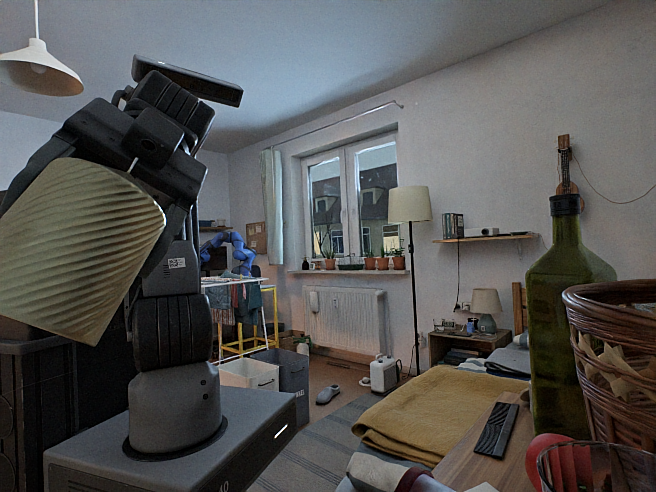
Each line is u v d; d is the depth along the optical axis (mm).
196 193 278
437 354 2577
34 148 3329
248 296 2708
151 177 259
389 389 2704
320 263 3934
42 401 547
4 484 539
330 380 2996
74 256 169
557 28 2290
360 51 2501
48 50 2308
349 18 2138
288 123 3829
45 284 160
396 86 3075
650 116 2002
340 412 2384
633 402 328
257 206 4450
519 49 2439
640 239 2041
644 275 2032
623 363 215
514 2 2068
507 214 2511
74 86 1784
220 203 4769
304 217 4116
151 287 569
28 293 155
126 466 488
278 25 2170
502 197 2531
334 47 2436
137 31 2161
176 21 2087
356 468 907
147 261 231
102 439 566
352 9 2059
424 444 867
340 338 3408
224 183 4830
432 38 2387
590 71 2180
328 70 2743
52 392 561
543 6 2116
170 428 510
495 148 2556
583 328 249
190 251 605
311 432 2140
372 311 3151
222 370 2108
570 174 2259
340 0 1980
